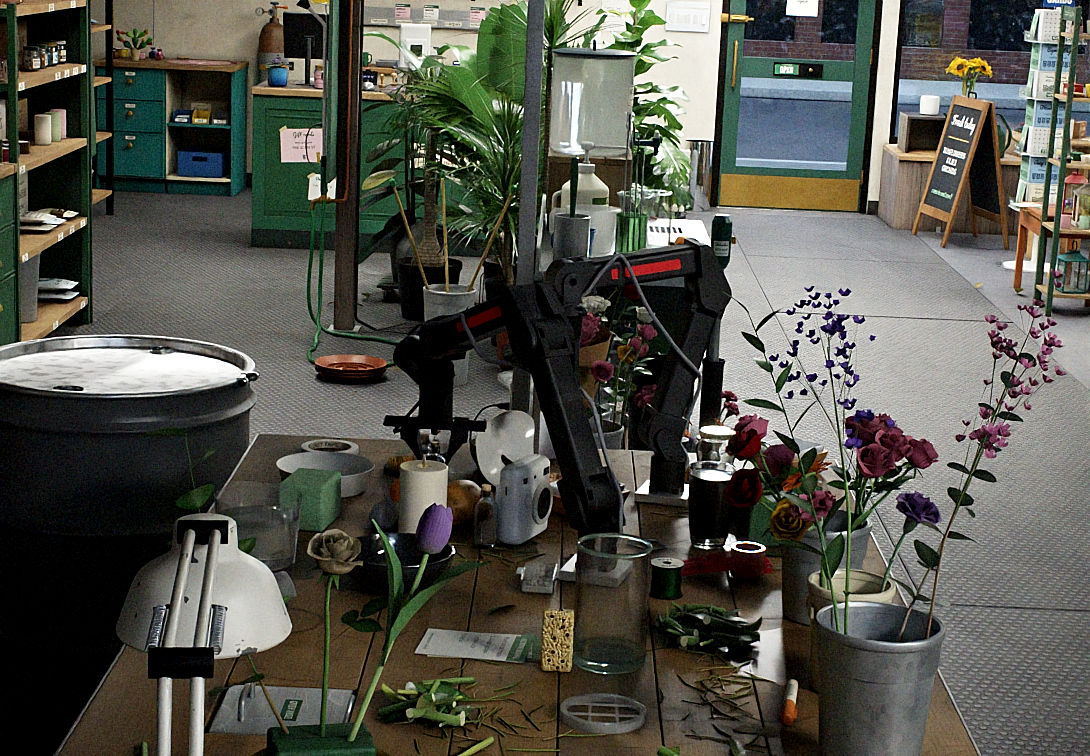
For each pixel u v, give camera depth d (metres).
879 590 2.696
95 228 12.093
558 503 3.416
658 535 3.346
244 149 14.084
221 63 13.678
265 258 11.300
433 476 3.185
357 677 2.660
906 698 2.318
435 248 9.708
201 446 4.439
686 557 3.234
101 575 4.395
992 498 7.018
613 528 3.111
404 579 2.945
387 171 10.086
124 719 2.488
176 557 1.830
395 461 3.649
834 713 2.345
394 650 2.765
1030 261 12.155
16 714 4.514
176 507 4.424
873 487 2.914
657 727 2.537
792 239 12.856
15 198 7.984
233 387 4.505
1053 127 10.644
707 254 3.435
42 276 9.283
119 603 4.416
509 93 9.560
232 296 10.135
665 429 3.489
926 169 13.426
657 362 6.466
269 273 10.832
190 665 1.394
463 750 2.440
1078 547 6.486
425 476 3.181
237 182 13.823
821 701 2.369
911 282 11.423
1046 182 10.708
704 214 13.864
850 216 14.088
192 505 2.168
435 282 9.642
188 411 4.395
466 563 2.127
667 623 2.839
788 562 2.934
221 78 14.055
